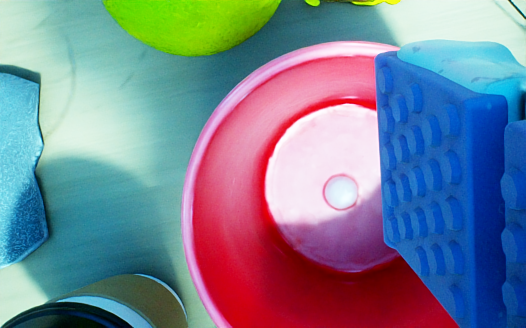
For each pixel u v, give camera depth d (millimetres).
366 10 329
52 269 345
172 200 339
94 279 343
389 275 313
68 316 242
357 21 330
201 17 273
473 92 64
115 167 342
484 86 64
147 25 279
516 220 56
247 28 286
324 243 324
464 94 64
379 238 322
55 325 236
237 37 288
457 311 68
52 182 345
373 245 322
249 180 309
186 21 274
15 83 332
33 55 345
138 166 341
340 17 330
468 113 62
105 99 342
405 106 77
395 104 78
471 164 63
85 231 343
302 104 309
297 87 268
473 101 63
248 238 294
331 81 275
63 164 344
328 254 324
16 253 335
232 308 249
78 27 342
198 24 275
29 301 347
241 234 288
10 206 331
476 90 64
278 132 322
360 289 309
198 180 243
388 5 328
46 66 344
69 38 343
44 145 345
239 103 241
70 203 344
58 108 344
